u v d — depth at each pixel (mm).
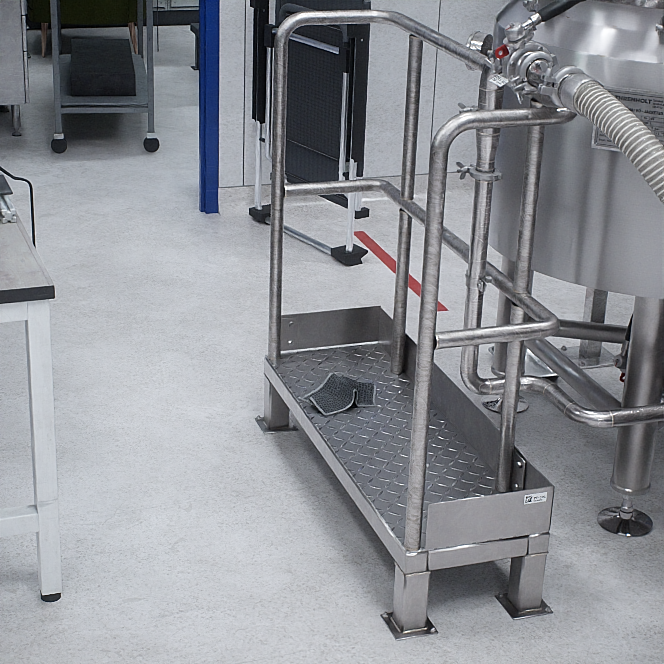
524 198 2875
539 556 3012
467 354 3104
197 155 6222
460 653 2918
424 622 2978
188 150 6290
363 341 3862
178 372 4132
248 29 5257
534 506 2956
